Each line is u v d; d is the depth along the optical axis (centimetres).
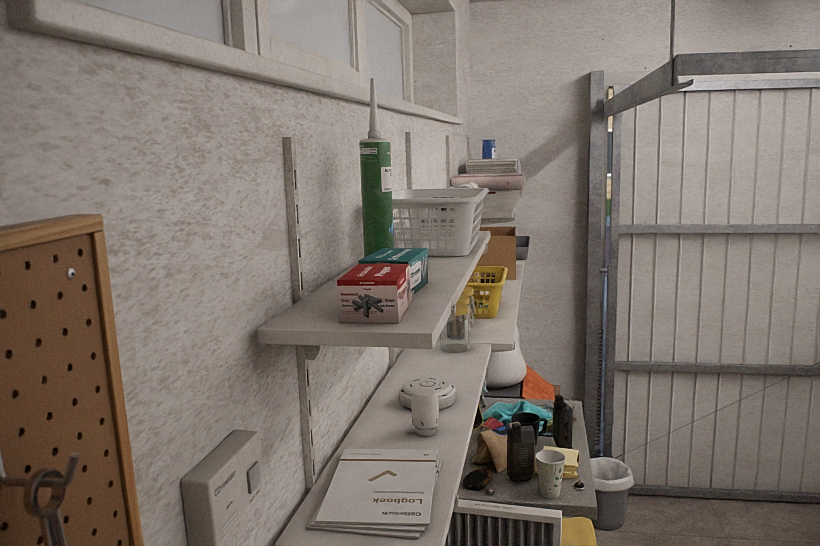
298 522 86.4
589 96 312.6
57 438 42.9
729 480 337.5
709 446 336.2
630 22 306.8
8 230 38.3
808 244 308.7
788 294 314.7
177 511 61.8
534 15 314.4
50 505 37.6
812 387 319.9
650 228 317.3
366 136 129.5
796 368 316.4
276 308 85.6
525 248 287.0
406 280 82.8
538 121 323.5
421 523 83.4
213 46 64.1
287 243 89.2
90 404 46.2
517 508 126.7
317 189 101.1
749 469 334.5
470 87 323.2
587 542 155.2
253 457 71.2
